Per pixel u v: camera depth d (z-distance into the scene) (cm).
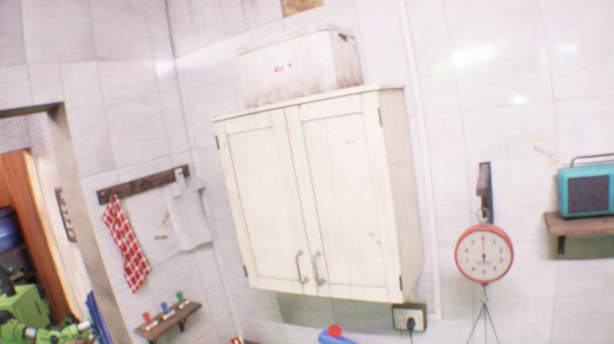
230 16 144.8
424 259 128.9
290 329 170.0
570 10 87.0
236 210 127.9
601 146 91.5
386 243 102.8
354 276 111.3
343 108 99.7
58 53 114.6
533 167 103.6
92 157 127.6
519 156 105.1
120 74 139.6
